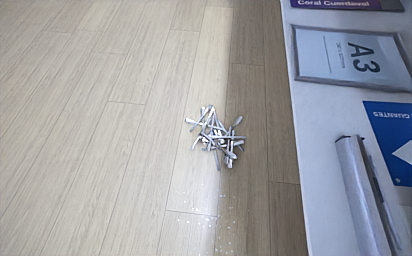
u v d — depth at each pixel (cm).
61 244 70.8
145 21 131.4
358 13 99.7
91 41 121.6
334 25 95.2
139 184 80.9
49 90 103.4
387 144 65.7
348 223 54.4
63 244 70.8
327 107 72.6
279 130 93.3
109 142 89.7
